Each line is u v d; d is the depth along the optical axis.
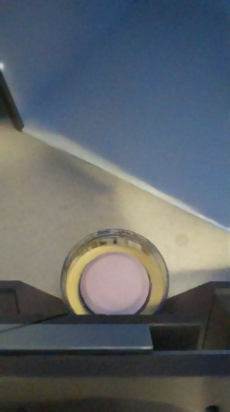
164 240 0.262
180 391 0.052
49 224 0.266
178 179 0.281
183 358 0.055
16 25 0.238
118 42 0.355
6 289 0.081
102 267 0.166
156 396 0.053
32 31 0.256
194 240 0.262
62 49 0.303
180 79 0.333
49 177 0.285
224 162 0.290
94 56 0.345
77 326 0.063
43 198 0.276
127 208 0.273
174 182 0.280
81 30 0.315
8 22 0.230
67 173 0.287
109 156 0.290
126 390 0.052
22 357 0.054
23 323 0.064
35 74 0.285
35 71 0.283
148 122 0.308
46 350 0.057
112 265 0.166
